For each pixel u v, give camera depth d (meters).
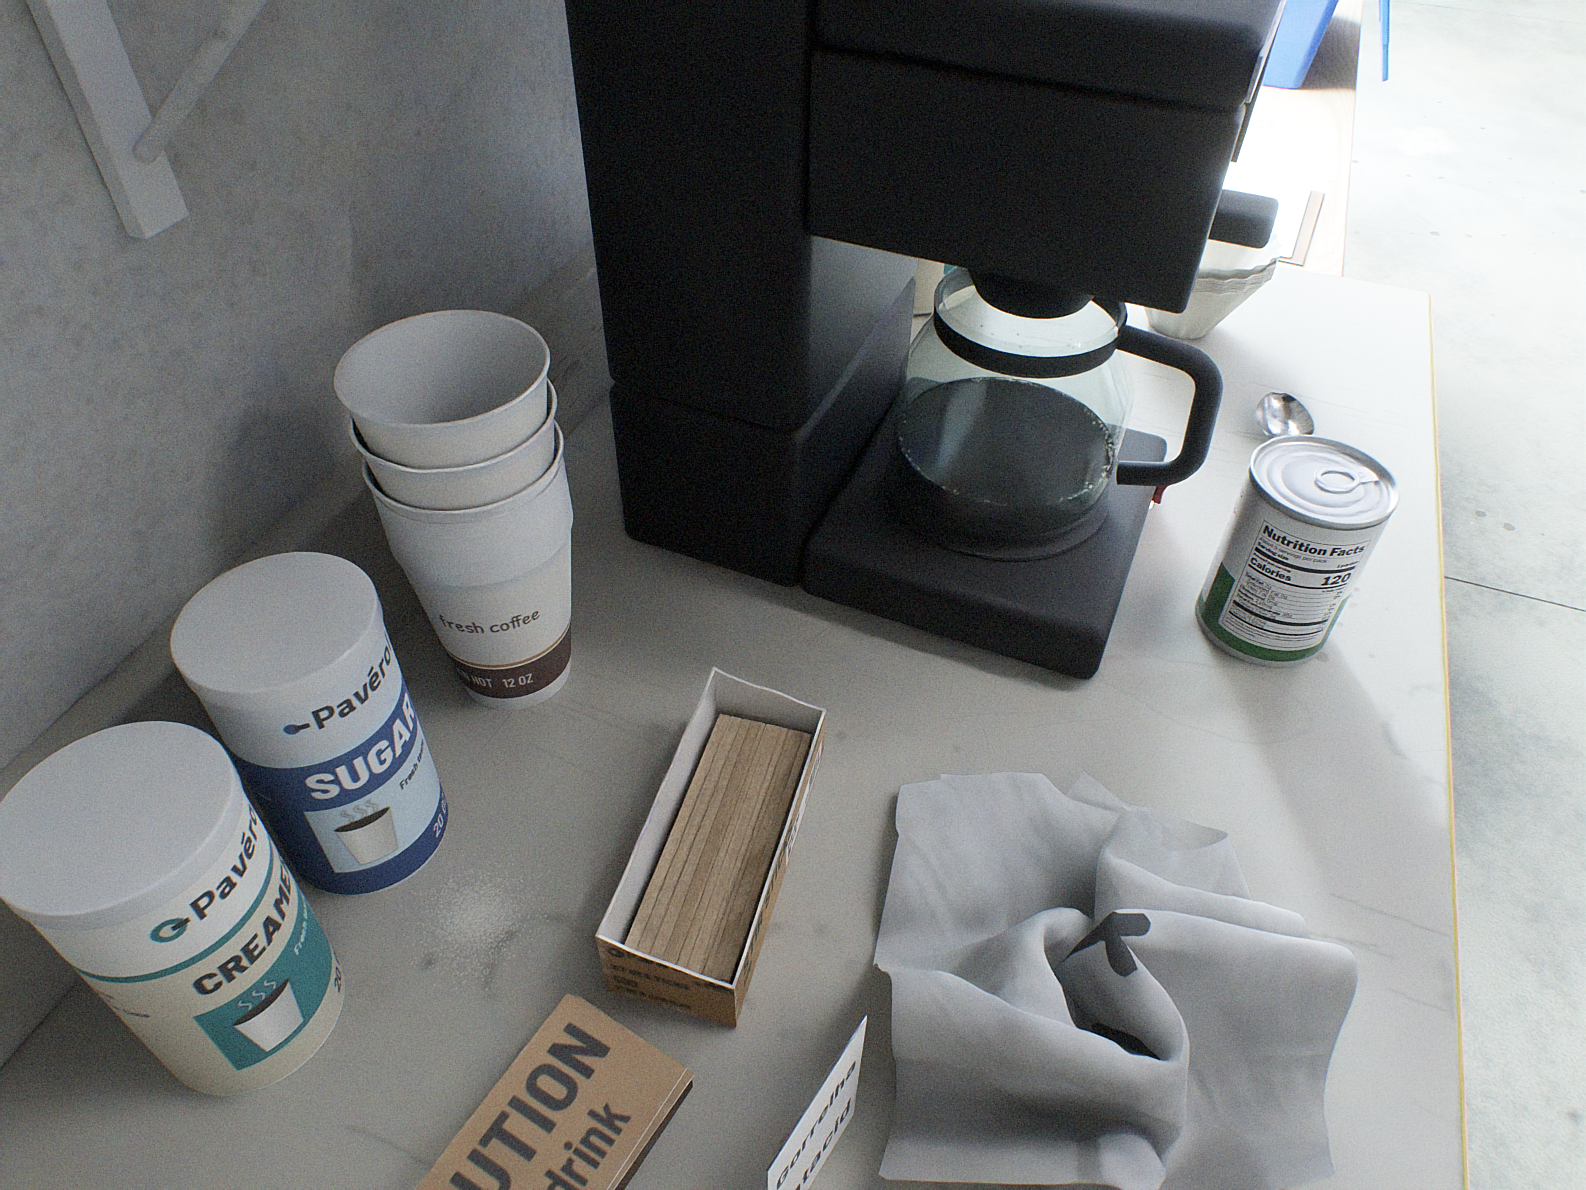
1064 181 0.439
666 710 0.607
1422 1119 0.457
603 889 0.528
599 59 0.487
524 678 0.586
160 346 0.471
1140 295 0.457
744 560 0.664
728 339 0.559
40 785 0.383
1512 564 2.033
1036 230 0.457
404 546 0.512
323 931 0.477
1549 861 1.585
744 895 0.501
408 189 0.591
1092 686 0.623
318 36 0.506
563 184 0.732
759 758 0.555
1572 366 2.508
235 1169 0.438
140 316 0.458
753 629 0.651
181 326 0.478
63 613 0.461
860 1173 0.440
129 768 0.389
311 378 0.561
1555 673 1.843
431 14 0.571
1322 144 1.651
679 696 0.614
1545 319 2.653
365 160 0.555
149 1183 0.434
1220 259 0.891
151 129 0.411
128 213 0.433
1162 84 0.402
